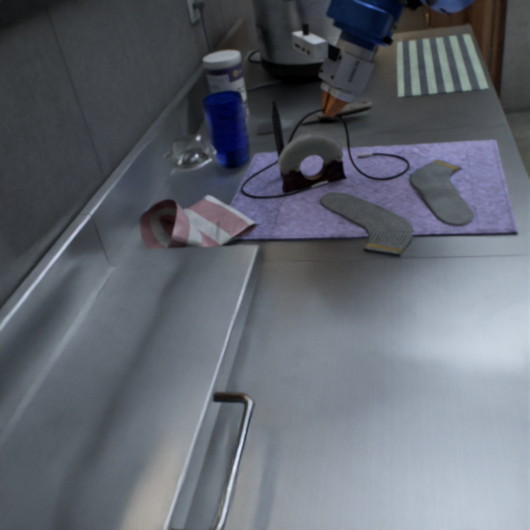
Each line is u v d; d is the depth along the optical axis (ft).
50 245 2.802
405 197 3.271
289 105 4.775
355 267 2.834
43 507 1.815
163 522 1.707
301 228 3.178
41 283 2.593
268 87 5.227
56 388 2.240
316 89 4.984
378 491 1.855
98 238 3.085
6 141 2.510
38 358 2.560
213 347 2.288
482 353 2.257
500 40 9.723
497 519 1.725
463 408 2.062
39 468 1.941
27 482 1.903
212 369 2.189
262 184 3.676
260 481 1.950
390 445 1.985
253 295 2.781
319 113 4.395
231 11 5.930
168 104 4.265
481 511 1.752
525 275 2.590
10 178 2.529
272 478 1.953
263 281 2.860
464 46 5.263
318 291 2.727
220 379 2.196
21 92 2.618
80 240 2.913
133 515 1.742
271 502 1.882
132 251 2.978
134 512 1.749
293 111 4.651
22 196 2.605
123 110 3.572
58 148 2.887
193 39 4.817
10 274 2.514
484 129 3.842
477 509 1.758
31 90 2.689
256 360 2.419
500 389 2.105
